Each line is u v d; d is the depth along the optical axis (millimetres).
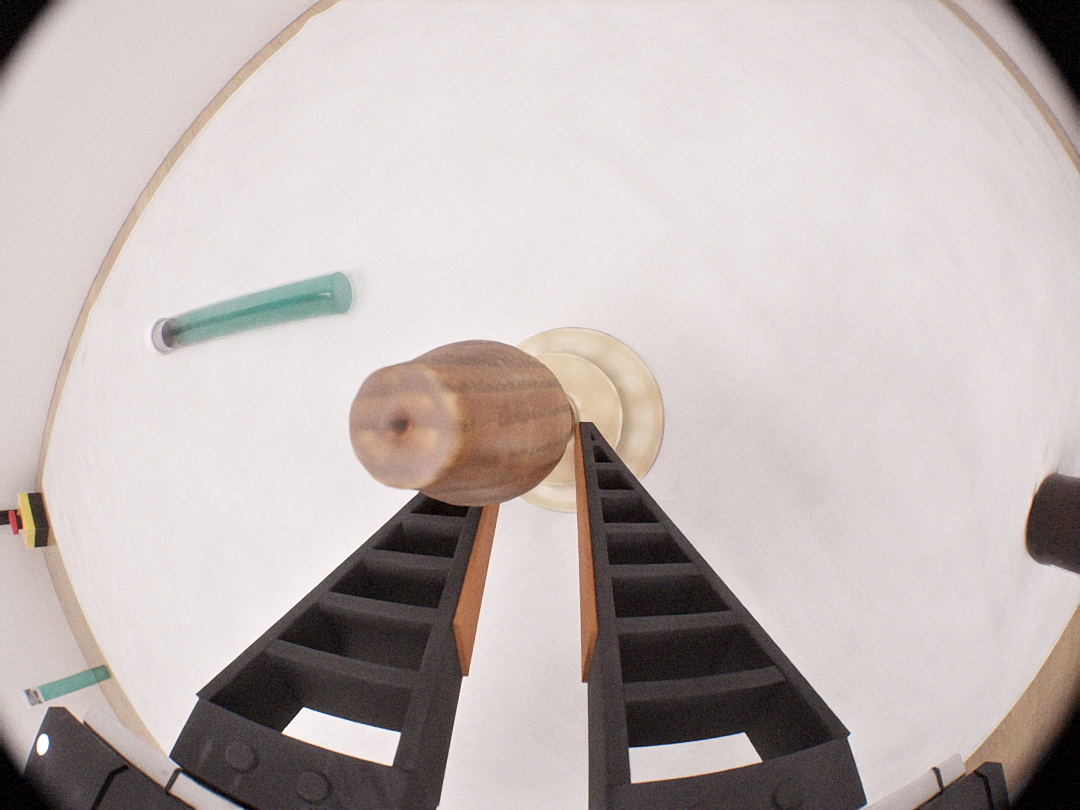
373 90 232
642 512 91
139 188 288
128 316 280
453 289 212
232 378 241
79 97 140
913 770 133
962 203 153
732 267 186
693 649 59
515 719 197
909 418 164
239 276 245
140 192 293
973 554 144
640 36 198
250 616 234
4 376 233
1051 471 124
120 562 277
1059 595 108
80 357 309
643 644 59
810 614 167
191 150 277
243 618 236
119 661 291
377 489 216
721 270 184
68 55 91
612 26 202
